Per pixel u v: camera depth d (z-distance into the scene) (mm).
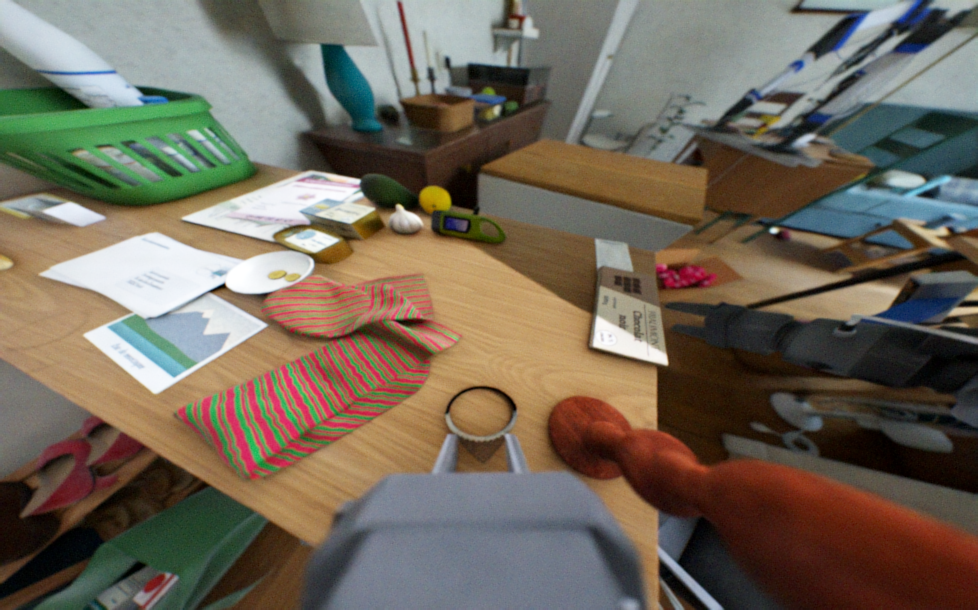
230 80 454
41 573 467
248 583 563
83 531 545
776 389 976
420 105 587
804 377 1022
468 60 1011
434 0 740
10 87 298
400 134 615
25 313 204
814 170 1099
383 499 74
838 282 831
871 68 830
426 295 242
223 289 235
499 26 1082
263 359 188
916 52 707
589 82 1369
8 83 296
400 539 62
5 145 230
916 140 1577
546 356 203
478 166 829
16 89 292
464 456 151
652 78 1830
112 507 523
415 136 610
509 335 216
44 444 474
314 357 189
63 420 481
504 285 261
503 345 208
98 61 290
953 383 164
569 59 1293
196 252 261
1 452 432
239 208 328
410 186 656
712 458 793
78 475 410
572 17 1151
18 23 246
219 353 188
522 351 205
